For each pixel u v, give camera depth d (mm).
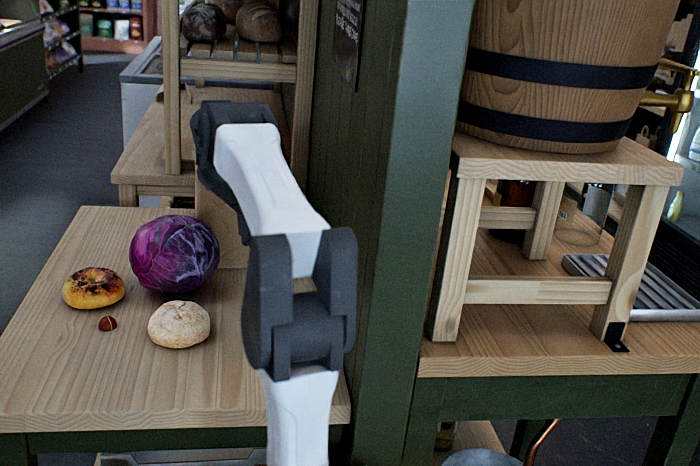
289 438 587
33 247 3039
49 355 1004
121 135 4800
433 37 731
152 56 3038
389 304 870
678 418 1077
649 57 850
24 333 1051
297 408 580
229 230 1289
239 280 1280
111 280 1157
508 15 818
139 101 2630
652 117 4079
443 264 909
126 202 1636
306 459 598
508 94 861
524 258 1261
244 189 626
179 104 1560
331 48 1302
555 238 1369
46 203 3524
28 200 3539
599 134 882
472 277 940
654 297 1103
